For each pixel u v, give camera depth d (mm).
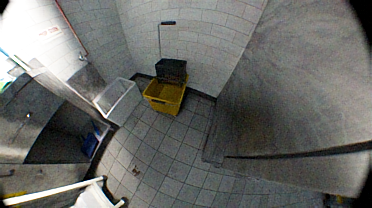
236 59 470
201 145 721
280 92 104
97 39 355
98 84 613
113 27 419
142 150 652
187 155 662
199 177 534
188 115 907
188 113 921
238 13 196
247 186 402
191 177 535
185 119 877
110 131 703
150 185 460
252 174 104
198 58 644
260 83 198
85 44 276
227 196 382
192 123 854
